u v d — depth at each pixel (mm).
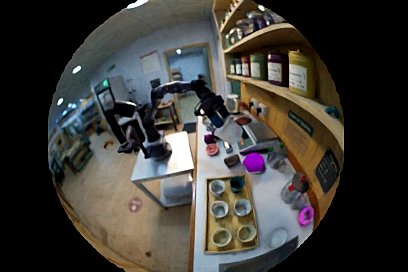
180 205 1215
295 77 200
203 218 353
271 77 343
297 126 376
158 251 695
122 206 1211
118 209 1158
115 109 239
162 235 883
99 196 1330
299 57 138
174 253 686
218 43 1515
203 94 382
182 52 4200
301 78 179
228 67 924
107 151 2661
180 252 698
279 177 410
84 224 650
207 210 373
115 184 1588
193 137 2434
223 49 807
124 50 1766
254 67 448
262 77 451
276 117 567
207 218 344
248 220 298
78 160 2142
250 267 161
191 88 397
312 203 203
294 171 400
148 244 762
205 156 643
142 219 1058
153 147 804
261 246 193
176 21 1319
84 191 1378
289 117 433
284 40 193
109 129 3551
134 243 739
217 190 437
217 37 1422
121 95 2309
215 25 1239
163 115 2945
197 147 727
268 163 498
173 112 2964
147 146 782
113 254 358
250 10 189
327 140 175
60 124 3089
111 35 828
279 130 554
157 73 2290
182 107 4445
